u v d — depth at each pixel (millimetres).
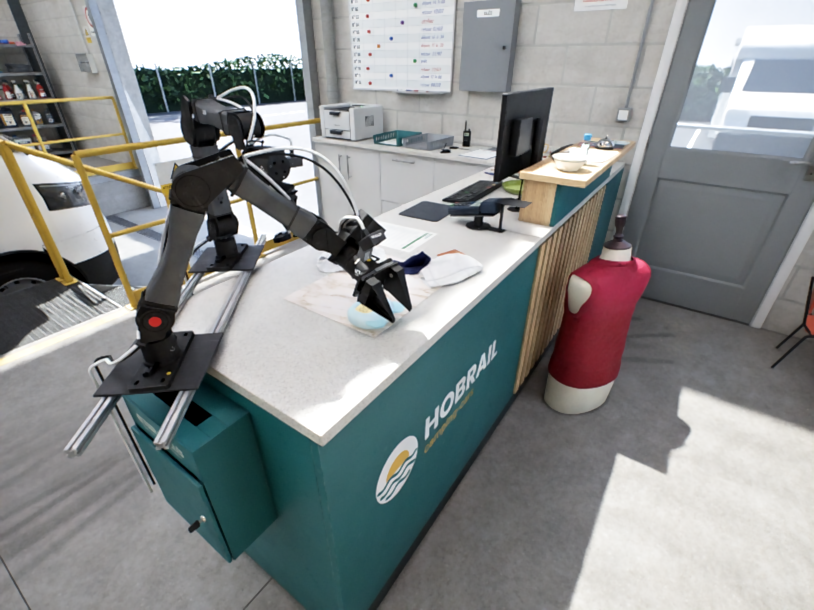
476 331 1276
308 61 3691
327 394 812
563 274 2083
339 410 775
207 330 1004
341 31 3486
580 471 1729
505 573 1385
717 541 1478
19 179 2768
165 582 1359
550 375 2002
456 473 1574
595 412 2020
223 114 947
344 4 3366
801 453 1810
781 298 2529
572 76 2664
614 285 1660
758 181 2360
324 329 1008
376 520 1068
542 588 1345
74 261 3517
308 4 3522
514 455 1799
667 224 2714
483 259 1365
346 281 1224
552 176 1531
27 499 1615
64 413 2009
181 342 899
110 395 776
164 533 1500
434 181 3045
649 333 2606
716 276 2682
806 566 1405
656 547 1459
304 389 824
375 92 3549
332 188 3677
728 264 2614
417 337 980
